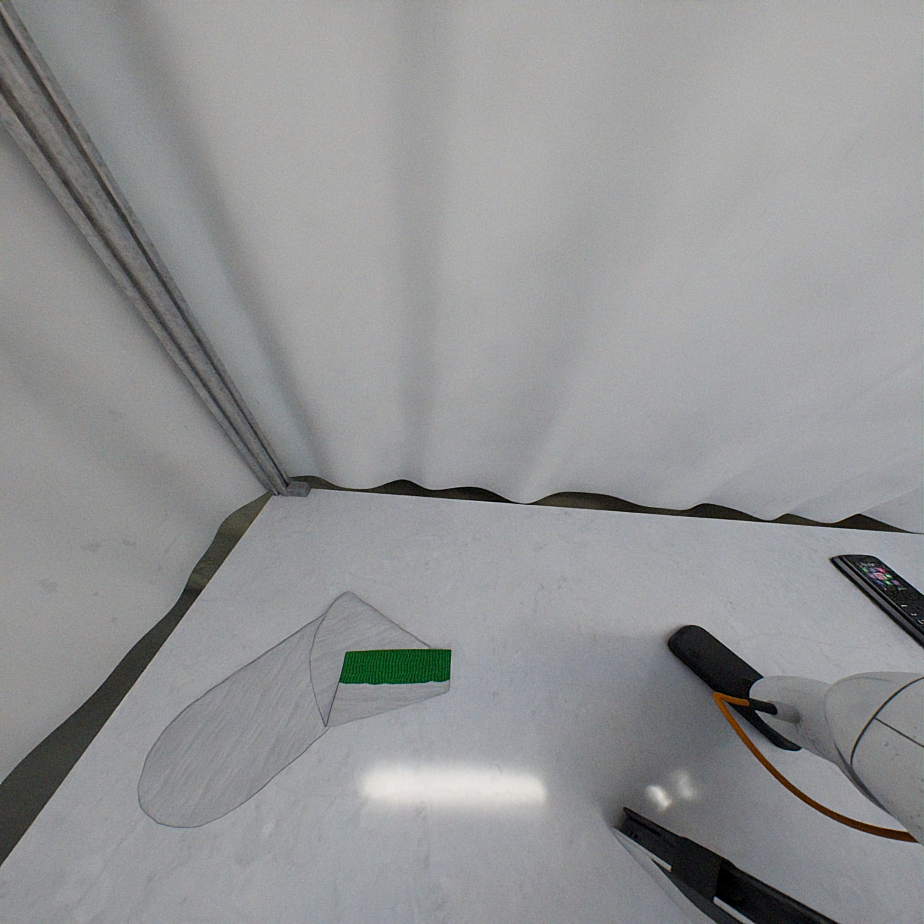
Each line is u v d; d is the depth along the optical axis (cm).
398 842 18.5
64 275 17.3
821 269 20.2
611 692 25.4
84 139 14.3
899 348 23.1
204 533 31.2
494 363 26.6
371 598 29.5
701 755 22.9
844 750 12.9
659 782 21.6
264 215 17.3
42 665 19.0
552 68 14.0
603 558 35.5
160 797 18.7
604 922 17.0
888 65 13.9
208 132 14.7
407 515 37.6
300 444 35.9
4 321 15.8
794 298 21.7
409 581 31.1
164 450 25.9
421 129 15.2
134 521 23.4
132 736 20.8
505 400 29.7
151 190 17.6
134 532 23.5
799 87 13.6
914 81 14.2
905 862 19.8
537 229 18.9
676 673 27.0
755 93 13.2
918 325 21.6
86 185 14.6
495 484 40.6
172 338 21.3
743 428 30.1
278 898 16.6
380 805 19.5
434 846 18.5
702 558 36.9
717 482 37.5
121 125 15.6
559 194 17.4
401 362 27.1
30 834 17.4
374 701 22.6
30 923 15.4
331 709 22.0
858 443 32.0
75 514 19.4
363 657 25.1
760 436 30.9
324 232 18.4
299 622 27.2
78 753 70.8
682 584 33.9
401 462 39.3
